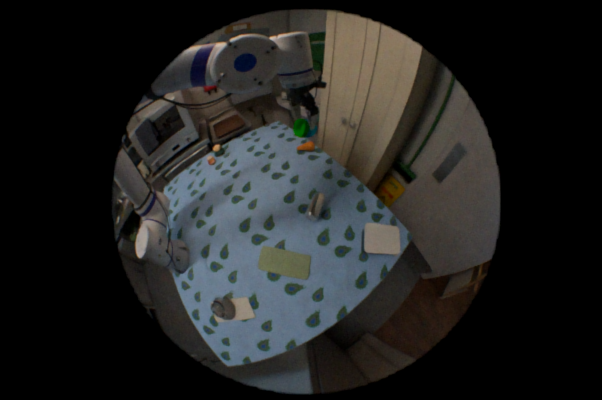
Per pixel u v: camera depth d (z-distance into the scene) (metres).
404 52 0.175
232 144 0.933
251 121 1.627
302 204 0.667
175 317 0.649
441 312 0.711
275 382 0.126
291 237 0.582
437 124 0.492
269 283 0.475
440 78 0.236
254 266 0.508
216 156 0.836
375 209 0.661
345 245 0.567
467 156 0.346
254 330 0.352
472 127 0.219
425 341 0.502
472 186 0.371
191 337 0.556
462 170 0.419
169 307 0.701
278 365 0.259
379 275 0.490
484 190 0.275
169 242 0.365
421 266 1.027
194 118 0.819
